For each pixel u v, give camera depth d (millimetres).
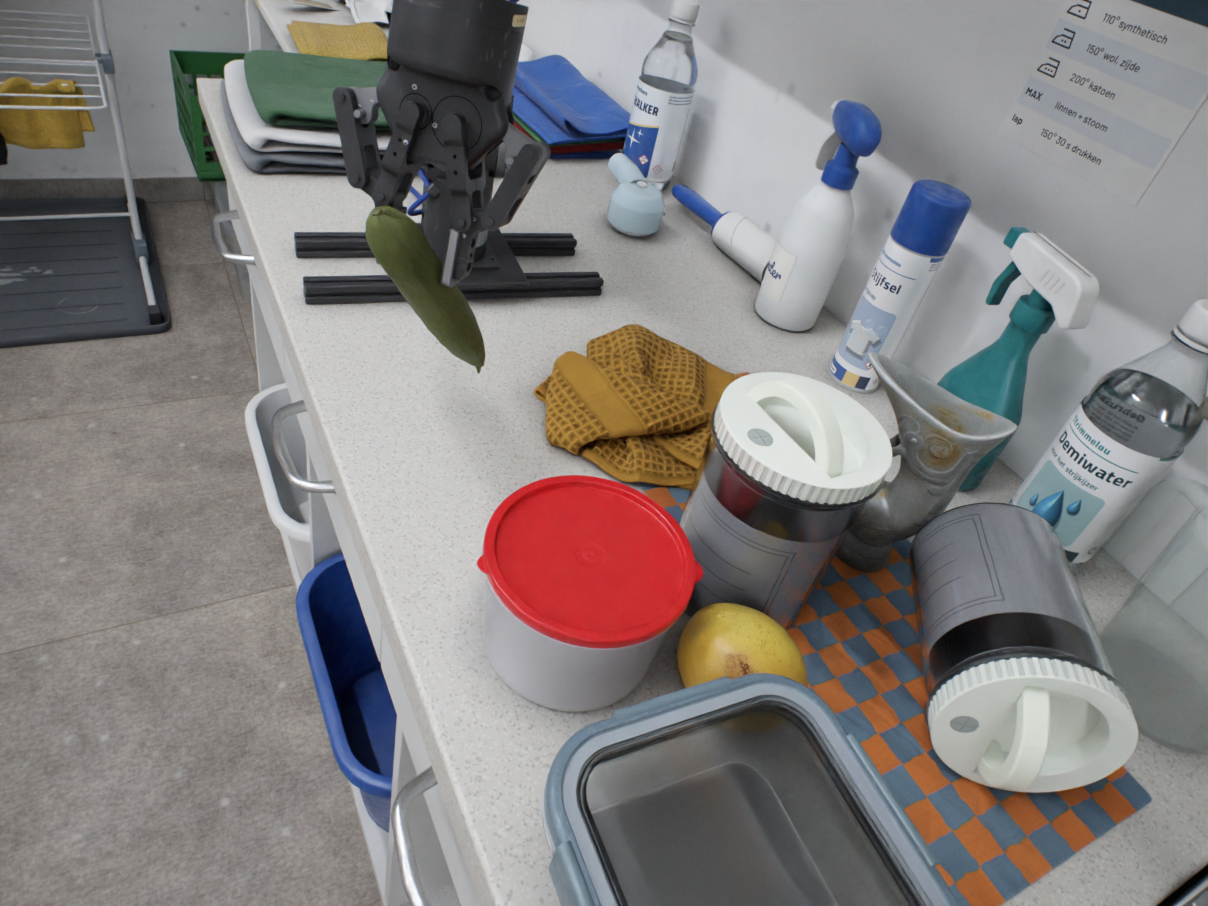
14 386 1835
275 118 947
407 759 849
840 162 815
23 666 1352
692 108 1152
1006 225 764
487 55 447
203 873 1174
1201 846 513
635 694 515
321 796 1288
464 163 480
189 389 1942
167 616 1474
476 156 485
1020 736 451
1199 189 621
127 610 1467
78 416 1804
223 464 1781
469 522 599
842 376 844
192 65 2332
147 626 1451
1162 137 637
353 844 1244
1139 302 672
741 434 486
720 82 1091
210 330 2129
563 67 1290
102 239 2342
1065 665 455
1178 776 551
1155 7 627
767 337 896
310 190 944
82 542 1557
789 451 482
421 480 622
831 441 472
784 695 450
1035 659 458
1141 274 667
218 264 2370
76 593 1473
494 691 497
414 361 734
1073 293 624
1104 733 477
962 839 483
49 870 1138
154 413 1858
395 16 447
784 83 987
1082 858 490
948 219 723
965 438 541
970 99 776
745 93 1051
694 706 433
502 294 842
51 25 2166
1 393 1810
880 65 860
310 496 1125
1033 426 772
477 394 716
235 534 1644
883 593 627
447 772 456
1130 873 489
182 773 1273
